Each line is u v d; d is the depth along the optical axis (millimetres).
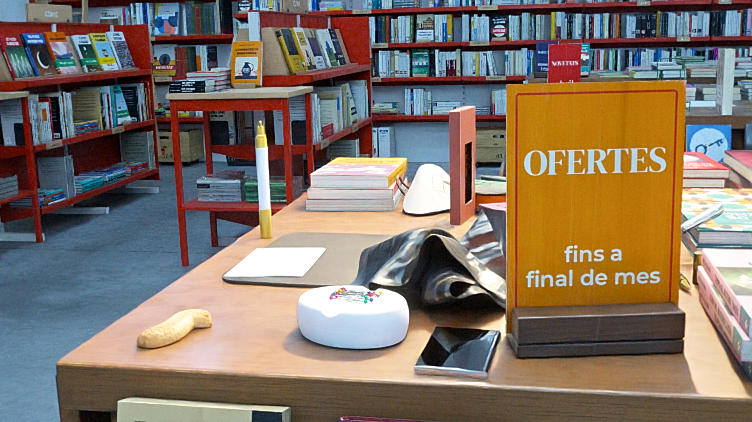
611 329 686
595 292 711
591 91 682
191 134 7948
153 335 734
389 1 7373
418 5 7340
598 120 686
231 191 4403
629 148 691
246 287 912
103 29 6269
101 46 5984
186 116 7960
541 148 689
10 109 4916
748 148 2603
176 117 4239
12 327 3499
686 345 709
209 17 7709
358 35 6052
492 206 1133
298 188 4439
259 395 679
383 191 1295
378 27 7440
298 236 1126
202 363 698
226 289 906
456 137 1156
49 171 5302
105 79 6313
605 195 697
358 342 717
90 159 6120
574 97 683
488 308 821
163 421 670
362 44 6060
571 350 689
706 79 4870
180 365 695
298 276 933
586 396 627
